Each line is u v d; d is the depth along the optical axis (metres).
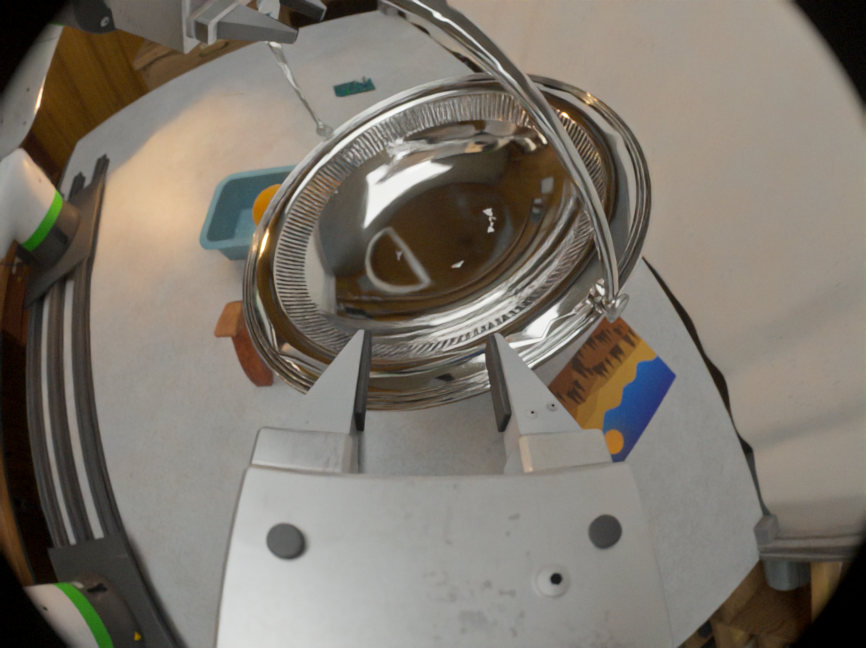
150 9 0.085
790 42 0.133
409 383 0.143
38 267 0.430
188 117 0.631
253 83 0.675
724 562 0.338
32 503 0.671
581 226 0.166
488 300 0.187
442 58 0.722
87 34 0.679
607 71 0.413
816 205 0.212
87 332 0.418
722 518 0.368
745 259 0.349
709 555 0.346
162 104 0.666
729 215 0.344
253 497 0.050
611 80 0.420
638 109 0.416
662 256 0.490
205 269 0.480
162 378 0.414
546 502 0.054
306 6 0.128
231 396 0.414
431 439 0.411
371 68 0.692
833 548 0.172
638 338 0.471
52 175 1.110
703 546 0.353
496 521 0.051
